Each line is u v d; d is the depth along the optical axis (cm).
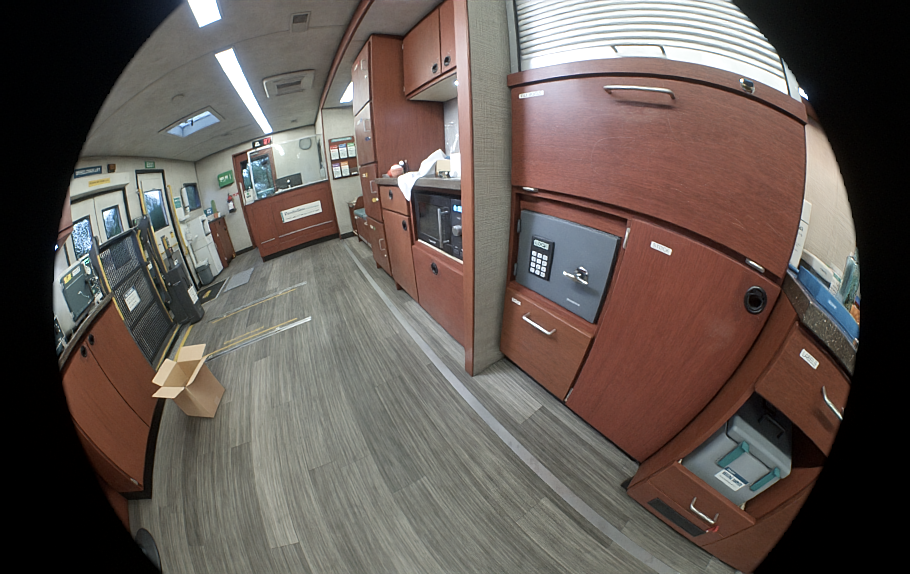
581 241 63.6
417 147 148.9
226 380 102.6
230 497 46.1
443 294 116.7
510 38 45.7
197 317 154.4
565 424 88.3
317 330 149.3
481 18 38.6
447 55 78.6
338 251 287.3
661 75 22.6
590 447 76.8
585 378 73.7
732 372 29.1
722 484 22.1
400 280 169.9
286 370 116.4
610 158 43.7
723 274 29.3
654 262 44.1
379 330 149.1
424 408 100.5
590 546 42.1
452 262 103.0
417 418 96.0
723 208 25.3
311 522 50.7
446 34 71.0
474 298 91.2
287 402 97.6
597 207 54.0
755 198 17.6
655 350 49.0
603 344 64.0
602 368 66.4
